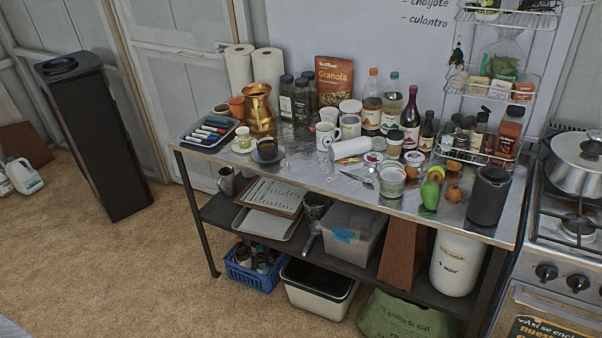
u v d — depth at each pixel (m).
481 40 1.382
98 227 2.643
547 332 1.307
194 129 1.766
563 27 1.247
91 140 2.331
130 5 2.205
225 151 1.656
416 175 1.424
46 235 2.610
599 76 1.329
